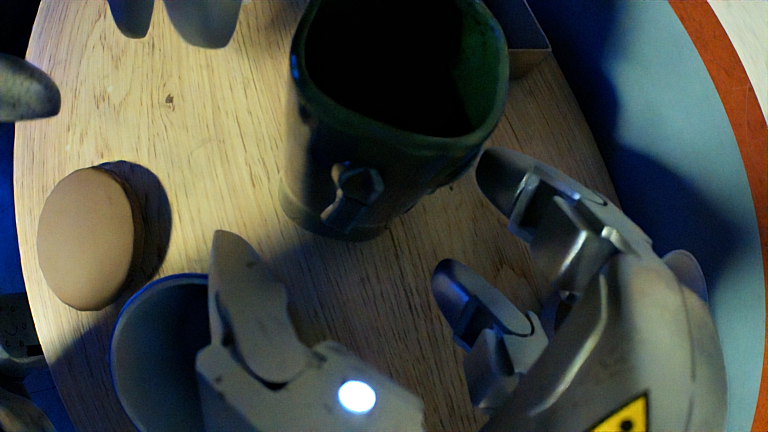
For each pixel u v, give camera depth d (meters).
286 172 0.159
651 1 0.200
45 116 0.060
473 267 0.256
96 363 0.184
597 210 0.097
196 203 0.221
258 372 0.057
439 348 0.241
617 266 0.066
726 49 0.152
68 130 0.203
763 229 0.164
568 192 0.111
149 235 0.210
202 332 0.202
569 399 0.051
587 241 0.090
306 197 0.162
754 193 0.169
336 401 0.057
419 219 0.253
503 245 0.265
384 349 0.233
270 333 0.066
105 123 0.212
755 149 0.157
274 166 0.237
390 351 0.233
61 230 0.177
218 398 0.052
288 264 0.228
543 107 0.298
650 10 0.206
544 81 0.305
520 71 0.277
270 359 0.060
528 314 0.145
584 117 0.310
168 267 0.210
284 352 0.063
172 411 0.142
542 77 0.305
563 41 0.316
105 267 0.183
